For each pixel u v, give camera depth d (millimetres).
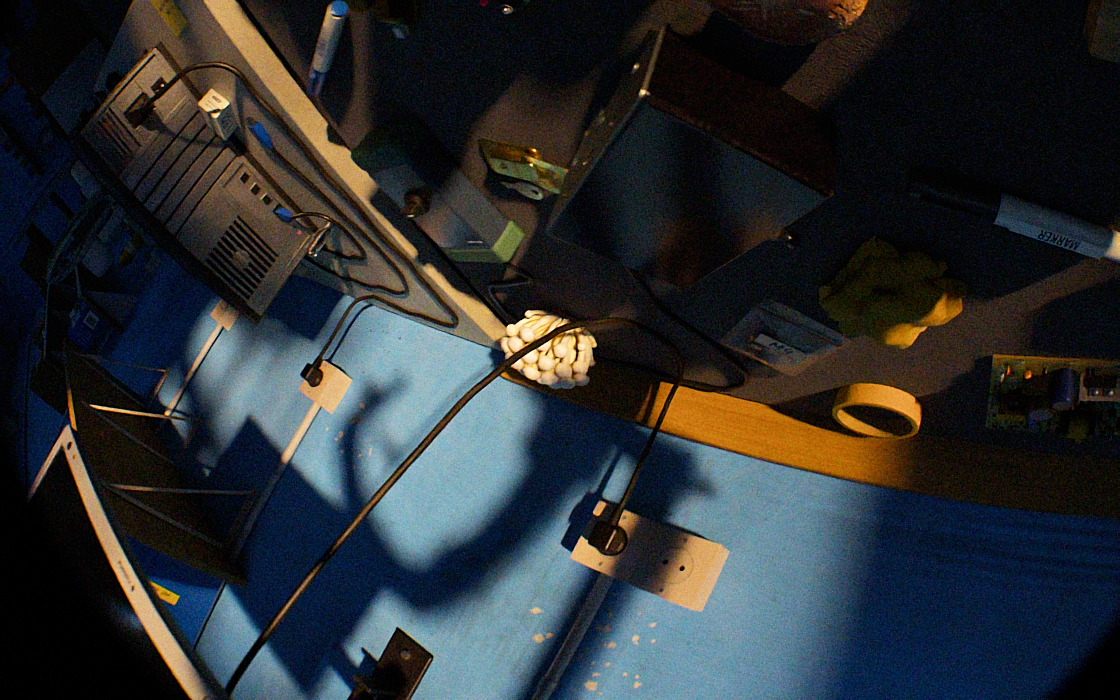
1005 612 356
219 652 602
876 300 310
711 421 615
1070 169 209
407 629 576
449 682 510
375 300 972
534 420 736
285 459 832
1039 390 319
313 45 424
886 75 232
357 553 680
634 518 555
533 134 392
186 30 472
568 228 335
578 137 372
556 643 517
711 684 433
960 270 302
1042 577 358
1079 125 190
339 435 847
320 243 703
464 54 353
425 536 668
